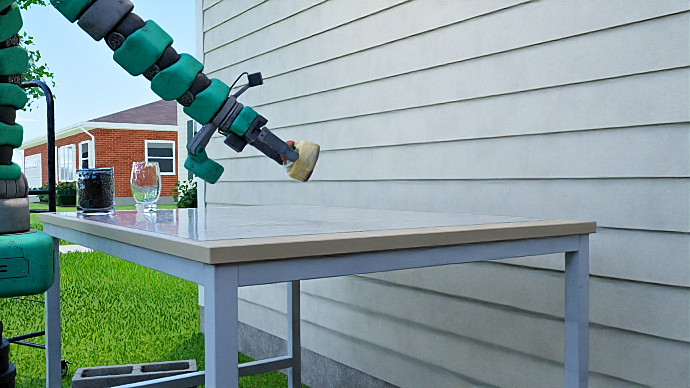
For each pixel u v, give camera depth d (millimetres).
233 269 866
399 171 2115
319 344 2550
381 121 2197
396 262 1027
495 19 1767
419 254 1055
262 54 2919
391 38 2133
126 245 1167
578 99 1552
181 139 16512
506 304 1744
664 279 1379
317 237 968
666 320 1379
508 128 1729
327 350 2500
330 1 2447
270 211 1807
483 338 1817
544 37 1625
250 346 3070
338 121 2417
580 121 1544
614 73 1467
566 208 1583
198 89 1144
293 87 2682
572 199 1571
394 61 2127
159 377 2158
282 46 2755
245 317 3105
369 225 1212
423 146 2023
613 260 1481
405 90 2085
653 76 1398
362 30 2275
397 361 2149
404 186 2103
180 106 16526
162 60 1119
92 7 1063
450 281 1927
